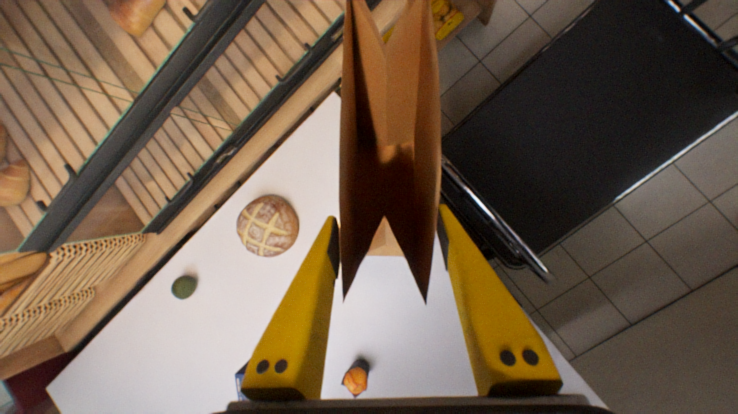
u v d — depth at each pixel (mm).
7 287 869
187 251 938
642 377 1121
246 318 902
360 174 487
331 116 790
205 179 954
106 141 598
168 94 598
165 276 966
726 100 995
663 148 1047
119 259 1042
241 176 979
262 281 879
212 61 592
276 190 846
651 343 1210
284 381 87
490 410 71
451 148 1221
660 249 1313
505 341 86
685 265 1295
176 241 1054
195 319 949
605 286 1375
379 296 794
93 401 1091
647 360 1162
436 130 166
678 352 1107
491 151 1184
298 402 92
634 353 1224
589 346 1409
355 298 811
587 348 1412
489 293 101
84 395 1100
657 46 1030
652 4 1024
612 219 1349
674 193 1286
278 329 102
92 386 1086
